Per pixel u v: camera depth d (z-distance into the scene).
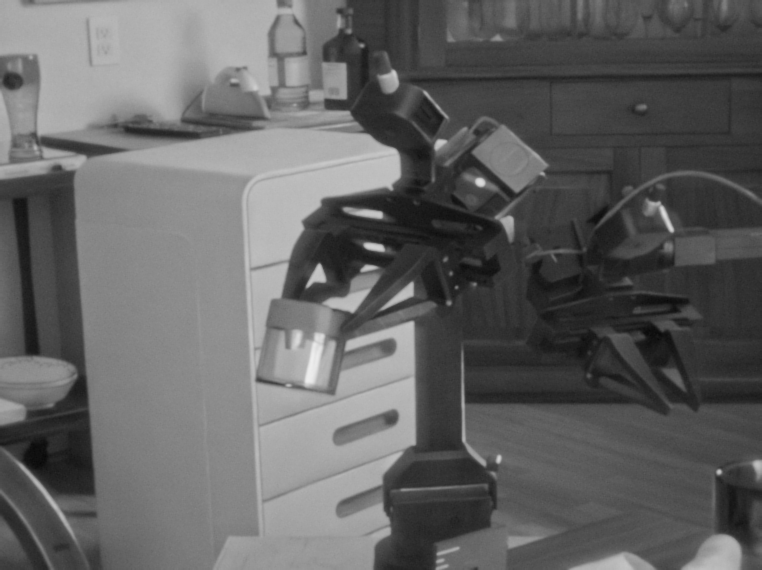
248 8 4.278
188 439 2.978
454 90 4.329
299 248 1.199
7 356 3.887
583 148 4.333
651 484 3.855
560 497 3.789
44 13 3.957
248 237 2.817
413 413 3.183
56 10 3.974
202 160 2.981
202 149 3.112
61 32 3.990
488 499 1.710
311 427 2.985
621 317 1.517
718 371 4.432
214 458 2.954
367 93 1.176
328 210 1.245
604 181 4.354
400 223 1.216
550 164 4.351
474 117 4.340
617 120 4.309
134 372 3.027
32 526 1.469
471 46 4.301
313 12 4.394
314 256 1.191
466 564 0.660
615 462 4.009
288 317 1.135
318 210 1.249
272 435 2.916
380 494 3.165
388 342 3.126
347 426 3.074
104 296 3.034
